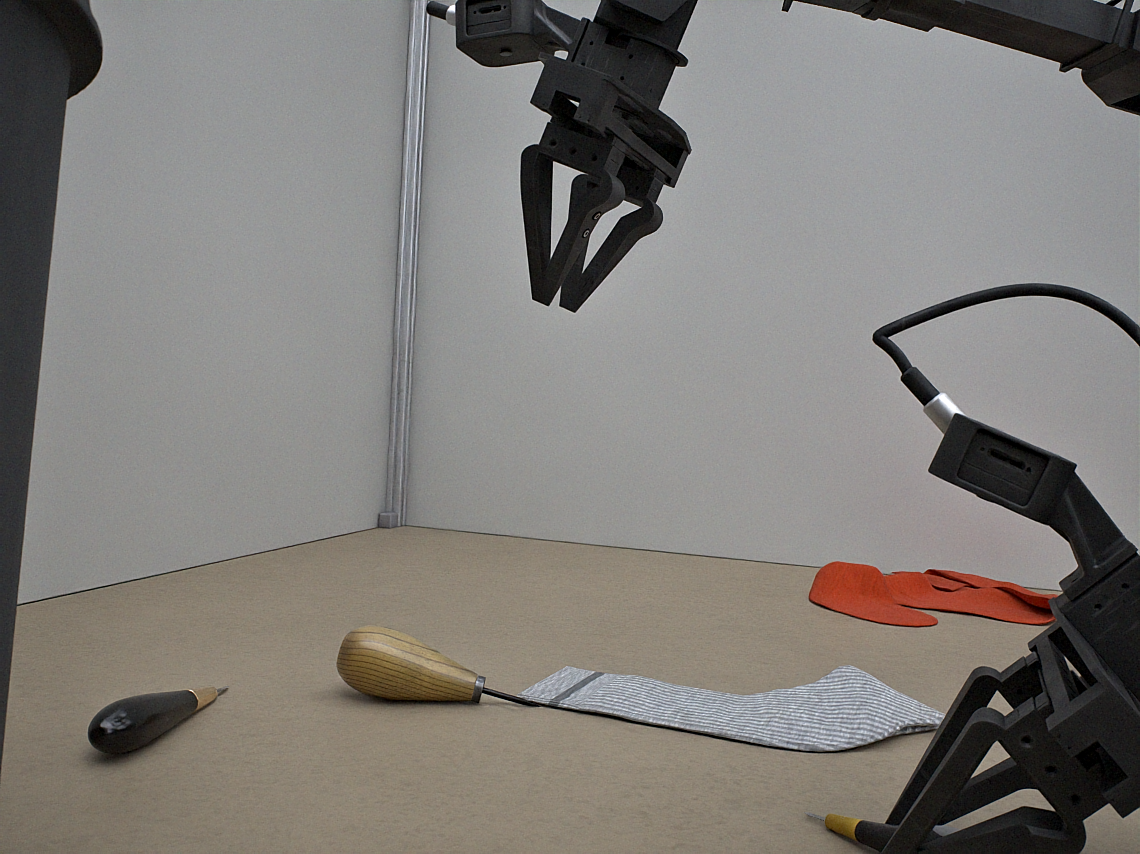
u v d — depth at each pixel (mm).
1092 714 317
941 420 399
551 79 491
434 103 1314
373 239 1254
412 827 432
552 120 522
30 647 669
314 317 1144
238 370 1023
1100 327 1063
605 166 514
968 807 420
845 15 1144
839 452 1153
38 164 223
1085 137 1065
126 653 670
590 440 1250
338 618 803
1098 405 1065
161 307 915
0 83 199
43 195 230
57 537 816
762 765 527
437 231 1314
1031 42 564
